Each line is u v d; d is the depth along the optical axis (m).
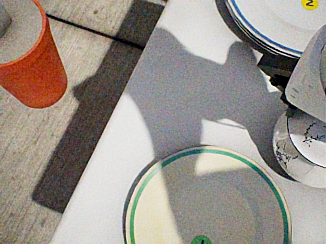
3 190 1.274
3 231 1.230
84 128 1.332
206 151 0.493
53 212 1.242
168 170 0.489
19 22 1.100
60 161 1.297
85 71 1.404
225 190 0.483
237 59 0.555
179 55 0.562
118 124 0.531
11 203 1.258
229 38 0.567
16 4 1.121
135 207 0.473
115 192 0.500
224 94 0.538
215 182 0.486
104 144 0.523
